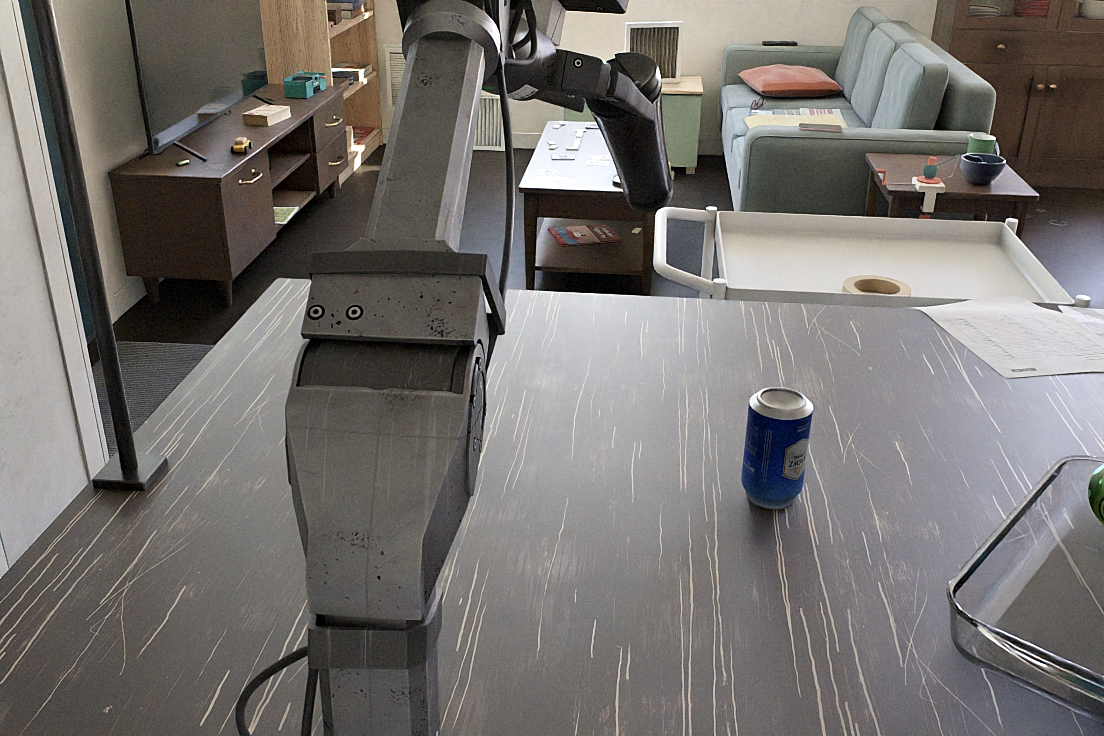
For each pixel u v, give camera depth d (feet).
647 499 3.793
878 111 13.818
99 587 3.317
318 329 1.595
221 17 13.092
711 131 18.696
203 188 11.600
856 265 6.446
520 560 3.462
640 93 2.746
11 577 3.358
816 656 3.065
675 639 3.124
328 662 1.525
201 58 12.583
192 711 2.848
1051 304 5.600
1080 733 2.809
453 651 3.068
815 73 16.431
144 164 11.919
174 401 4.424
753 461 3.682
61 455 7.313
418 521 1.505
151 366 11.003
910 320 5.260
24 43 6.598
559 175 12.516
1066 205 16.362
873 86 14.320
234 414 4.328
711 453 4.086
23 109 6.623
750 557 3.489
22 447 6.846
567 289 13.068
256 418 4.300
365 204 16.073
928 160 10.701
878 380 4.662
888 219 6.863
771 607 3.260
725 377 4.674
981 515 3.723
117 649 3.063
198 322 12.059
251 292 12.880
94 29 11.374
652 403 4.449
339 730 1.611
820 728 2.814
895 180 11.049
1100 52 16.231
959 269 6.401
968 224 6.824
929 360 4.850
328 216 15.537
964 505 3.779
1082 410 4.430
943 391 4.573
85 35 11.203
